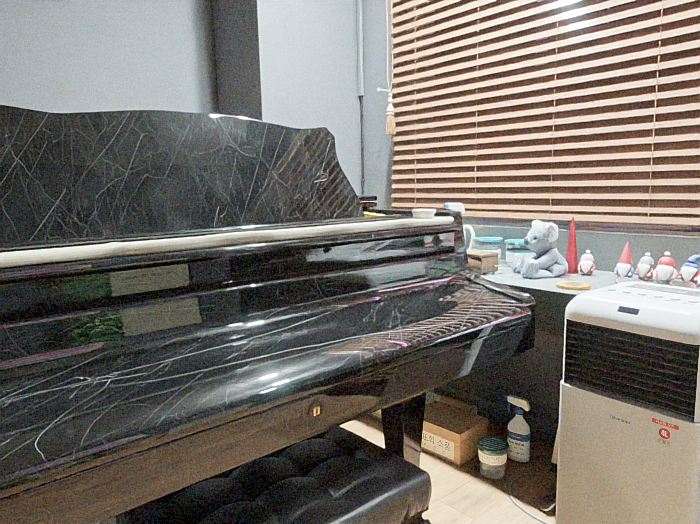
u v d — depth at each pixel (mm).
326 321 1138
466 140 2307
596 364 1238
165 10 2571
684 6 1656
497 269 1951
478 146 2273
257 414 876
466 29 2246
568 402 1262
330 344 1038
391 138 2710
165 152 1129
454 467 2045
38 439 691
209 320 1029
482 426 2136
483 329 1248
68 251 890
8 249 894
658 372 1131
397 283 1358
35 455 670
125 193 1059
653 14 1721
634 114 1781
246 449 874
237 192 1216
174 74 2628
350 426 2404
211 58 2742
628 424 1154
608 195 1876
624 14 1775
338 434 1348
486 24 2170
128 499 756
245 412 847
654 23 1709
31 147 973
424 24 2574
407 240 1422
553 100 2005
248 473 1172
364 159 2880
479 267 1911
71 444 696
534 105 2060
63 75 2320
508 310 1344
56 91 2308
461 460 2058
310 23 2602
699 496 1083
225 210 1187
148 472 768
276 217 1267
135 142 1094
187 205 1134
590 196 1922
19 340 826
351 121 2829
